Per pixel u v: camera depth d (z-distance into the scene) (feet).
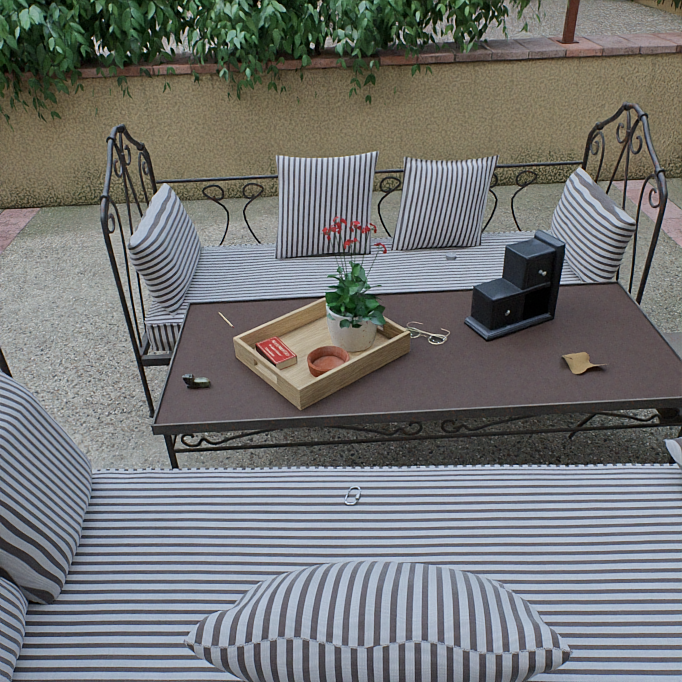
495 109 12.145
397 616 2.549
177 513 4.433
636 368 5.267
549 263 5.609
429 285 7.080
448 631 2.513
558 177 12.954
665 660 3.508
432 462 6.683
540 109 12.173
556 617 3.727
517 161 12.727
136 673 3.517
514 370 5.296
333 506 4.454
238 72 11.577
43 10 10.525
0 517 3.405
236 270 7.539
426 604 2.602
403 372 5.320
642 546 4.093
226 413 4.960
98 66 11.526
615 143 12.589
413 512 4.397
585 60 11.714
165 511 4.450
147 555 4.152
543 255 5.509
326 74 11.657
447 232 7.622
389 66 11.624
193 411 4.992
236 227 11.711
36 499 3.704
